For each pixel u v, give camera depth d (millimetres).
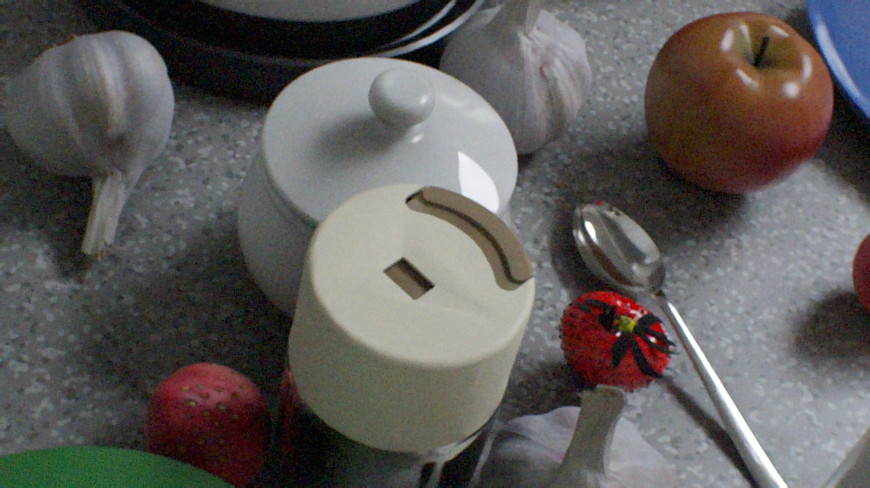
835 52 543
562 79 466
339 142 376
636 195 491
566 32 478
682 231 484
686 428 429
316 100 388
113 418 393
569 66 468
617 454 364
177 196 450
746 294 470
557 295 454
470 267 315
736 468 422
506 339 304
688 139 456
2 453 379
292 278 383
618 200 487
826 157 523
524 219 473
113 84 403
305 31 472
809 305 472
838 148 528
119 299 420
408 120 366
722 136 448
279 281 386
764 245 487
